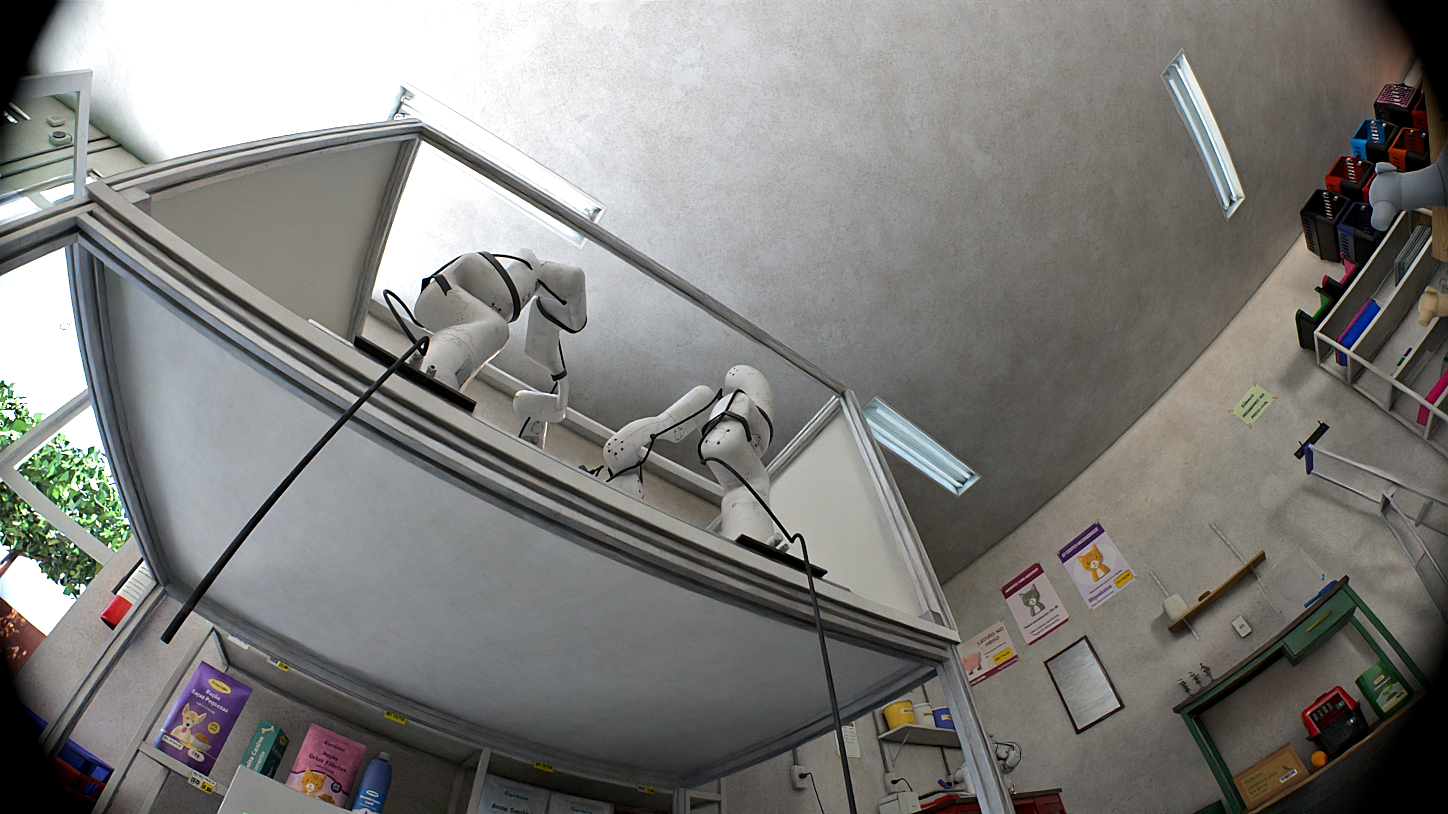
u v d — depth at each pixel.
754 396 1.124
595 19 1.853
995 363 2.923
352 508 0.585
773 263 2.543
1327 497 1.742
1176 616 2.225
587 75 1.992
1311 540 1.745
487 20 1.802
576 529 0.548
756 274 2.573
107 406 0.436
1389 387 1.407
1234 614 1.999
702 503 3.409
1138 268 2.561
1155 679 2.239
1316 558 1.676
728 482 0.939
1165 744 1.952
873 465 1.313
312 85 1.827
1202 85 1.893
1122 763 2.104
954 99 2.078
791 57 1.986
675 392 2.955
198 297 0.372
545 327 1.119
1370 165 1.621
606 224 2.393
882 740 2.636
